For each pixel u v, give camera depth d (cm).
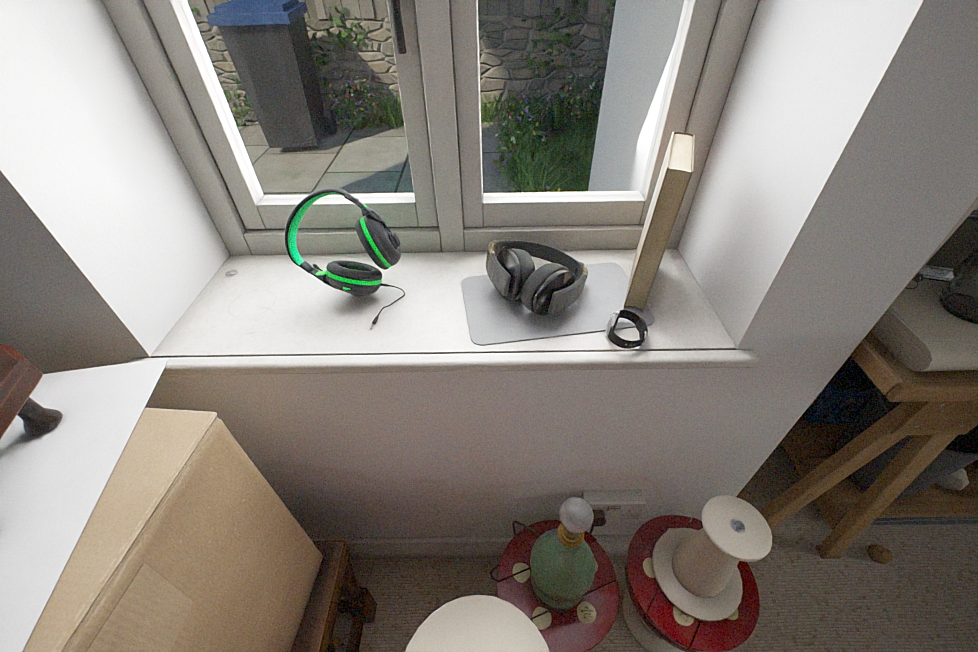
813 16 53.7
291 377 75.9
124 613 44.7
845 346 71.5
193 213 82.9
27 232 56.0
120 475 50.6
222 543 59.6
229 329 76.3
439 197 85.1
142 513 47.2
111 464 51.4
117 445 53.3
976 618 117.4
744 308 69.2
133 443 53.7
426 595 123.2
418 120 76.6
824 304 65.3
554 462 96.2
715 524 80.4
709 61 69.6
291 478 100.3
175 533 51.1
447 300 81.5
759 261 65.2
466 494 106.3
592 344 72.4
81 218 60.2
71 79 59.1
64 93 58.1
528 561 102.8
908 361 68.2
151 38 66.9
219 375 75.4
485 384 77.6
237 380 76.3
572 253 92.6
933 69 44.0
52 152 56.4
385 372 71.1
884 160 50.3
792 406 82.7
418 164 82.0
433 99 73.0
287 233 74.0
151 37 66.9
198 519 54.8
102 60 63.8
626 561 100.1
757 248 65.6
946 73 44.2
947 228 56.5
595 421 85.6
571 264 85.5
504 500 108.6
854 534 117.0
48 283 61.6
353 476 99.8
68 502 48.0
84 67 61.0
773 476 148.3
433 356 70.8
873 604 120.1
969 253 73.0
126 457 52.3
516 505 110.6
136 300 69.3
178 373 70.7
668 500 109.3
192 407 81.6
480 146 79.9
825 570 126.6
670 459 95.7
